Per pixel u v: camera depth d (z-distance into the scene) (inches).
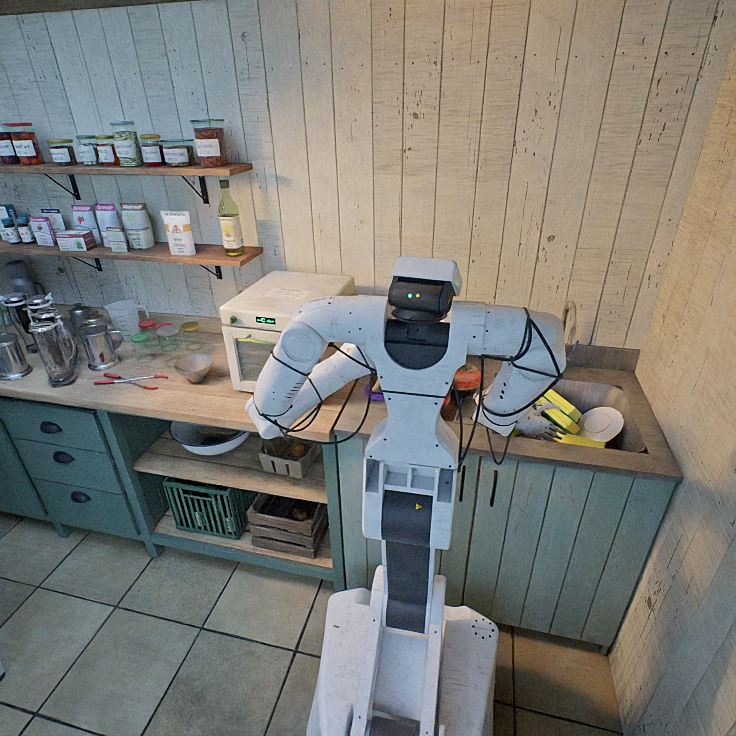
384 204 67.39
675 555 51.18
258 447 80.07
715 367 46.86
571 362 71.25
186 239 70.51
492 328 34.07
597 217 61.58
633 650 59.87
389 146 63.55
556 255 65.07
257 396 41.56
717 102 52.43
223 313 60.97
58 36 67.15
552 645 70.59
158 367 74.13
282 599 78.05
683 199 58.31
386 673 51.83
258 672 68.22
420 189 65.23
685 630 47.39
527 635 71.97
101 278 86.01
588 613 65.01
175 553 86.44
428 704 46.56
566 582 62.98
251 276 78.27
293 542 76.89
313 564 76.94
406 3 55.61
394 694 50.72
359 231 70.17
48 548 88.02
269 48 61.38
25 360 73.05
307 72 61.65
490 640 56.55
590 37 53.04
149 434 80.62
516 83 56.75
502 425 42.57
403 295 35.54
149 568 83.79
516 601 67.13
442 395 36.66
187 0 60.61
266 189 70.53
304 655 70.13
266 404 41.29
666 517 54.37
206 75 64.85
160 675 68.18
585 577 61.72
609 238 62.43
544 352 33.93
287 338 37.77
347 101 62.15
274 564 77.91
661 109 54.59
